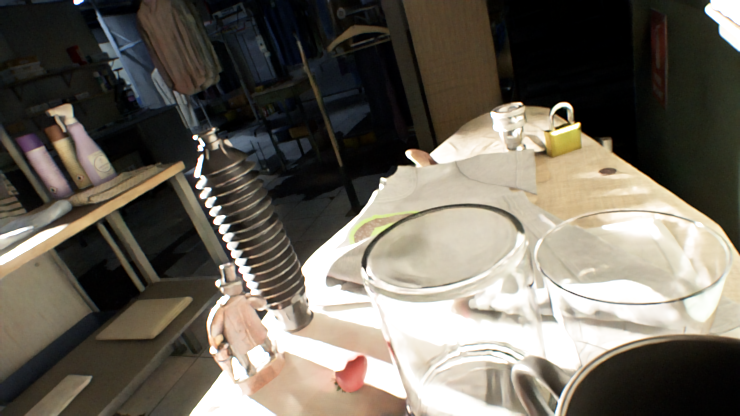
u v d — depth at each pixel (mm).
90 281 3268
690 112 858
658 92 1092
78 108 4896
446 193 537
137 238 3852
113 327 1537
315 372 326
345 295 402
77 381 1298
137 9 8708
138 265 1787
